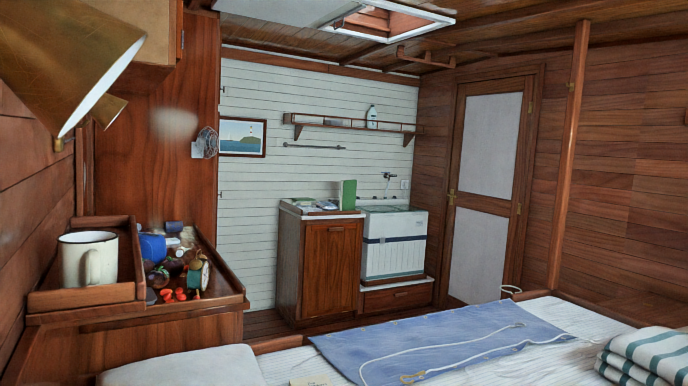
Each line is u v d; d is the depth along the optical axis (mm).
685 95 2014
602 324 1761
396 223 3367
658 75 2115
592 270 2414
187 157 2322
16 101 540
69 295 593
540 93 2698
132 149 2184
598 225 2383
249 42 2964
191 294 1380
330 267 3058
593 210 2408
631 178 2228
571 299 2000
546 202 2674
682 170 2025
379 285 3332
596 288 2394
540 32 2240
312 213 2919
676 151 2047
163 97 2223
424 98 3746
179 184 2320
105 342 1152
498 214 3018
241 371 1027
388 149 3745
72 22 208
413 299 3491
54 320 588
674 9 1670
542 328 1631
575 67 1944
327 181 3487
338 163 3515
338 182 3539
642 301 1984
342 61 3337
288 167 3300
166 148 2263
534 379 1291
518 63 2859
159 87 2207
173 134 2271
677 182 2043
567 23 2027
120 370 1036
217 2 1990
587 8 1624
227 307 1309
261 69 3092
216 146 2392
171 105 2247
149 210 2263
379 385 1188
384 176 3752
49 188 788
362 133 3591
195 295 1374
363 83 3530
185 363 1022
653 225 2136
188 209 2362
